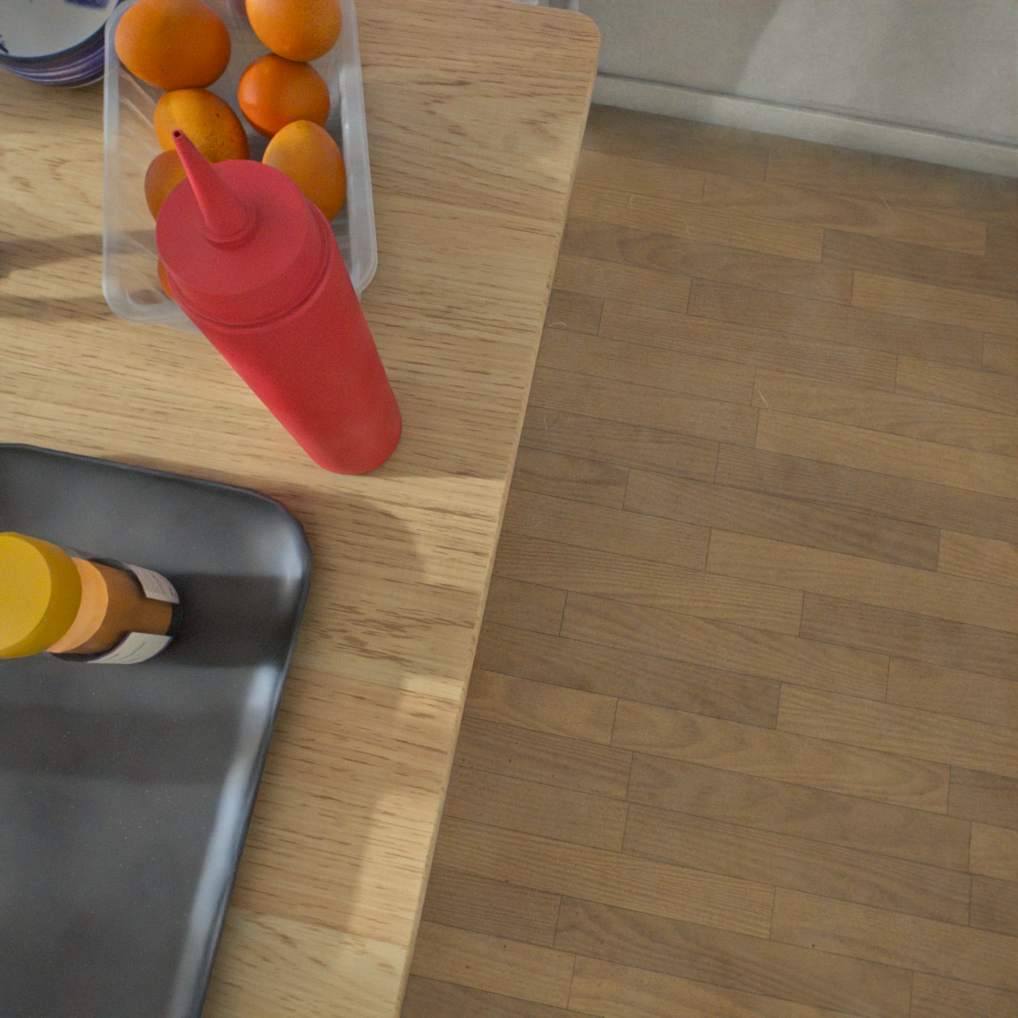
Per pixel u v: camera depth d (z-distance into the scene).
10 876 0.320
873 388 1.168
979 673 1.069
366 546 0.359
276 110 0.365
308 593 0.337
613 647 1.077
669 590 1.096
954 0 0.993
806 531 1.116
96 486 0.356
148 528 0.355
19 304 0.388
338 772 0.336
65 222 0.399
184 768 0.331
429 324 0.386
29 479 0.358
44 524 0.355
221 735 0.334
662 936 0.991
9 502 0.358
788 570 1.103
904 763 1.041
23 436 0.372
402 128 0.413
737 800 1.030
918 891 1.004
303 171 0.357
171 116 0.364
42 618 0.242
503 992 0.975
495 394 0.377
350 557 0.358
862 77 1.139
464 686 0.345
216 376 0.379
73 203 0.402
